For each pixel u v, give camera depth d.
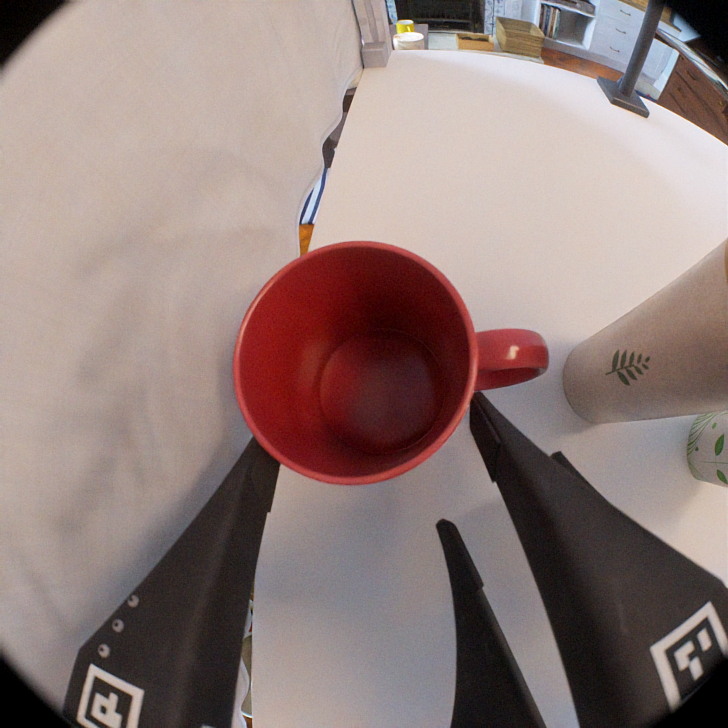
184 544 0.066
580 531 0.052
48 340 0.060
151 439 0.106
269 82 0.137
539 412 0.173
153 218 0.094
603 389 0.126
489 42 1.319
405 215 0.215
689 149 0.182
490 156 0.216
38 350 0.057
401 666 0.149
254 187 0.151
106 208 0.073
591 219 0.190
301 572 0.176
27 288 0.051
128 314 0.092
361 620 0.162
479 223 0.204
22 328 0.051
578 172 0.200
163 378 0.114
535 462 0.075
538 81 0.231
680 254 0.169
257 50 0.113
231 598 0.061
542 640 0.136
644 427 0.155
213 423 0.151
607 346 0.121
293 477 0.190
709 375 0.058
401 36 0.845
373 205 0.222
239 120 0.130
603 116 0.209
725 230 0.159
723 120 0.479
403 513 0.175
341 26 0.201
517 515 0.075
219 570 0.062
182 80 0.078
